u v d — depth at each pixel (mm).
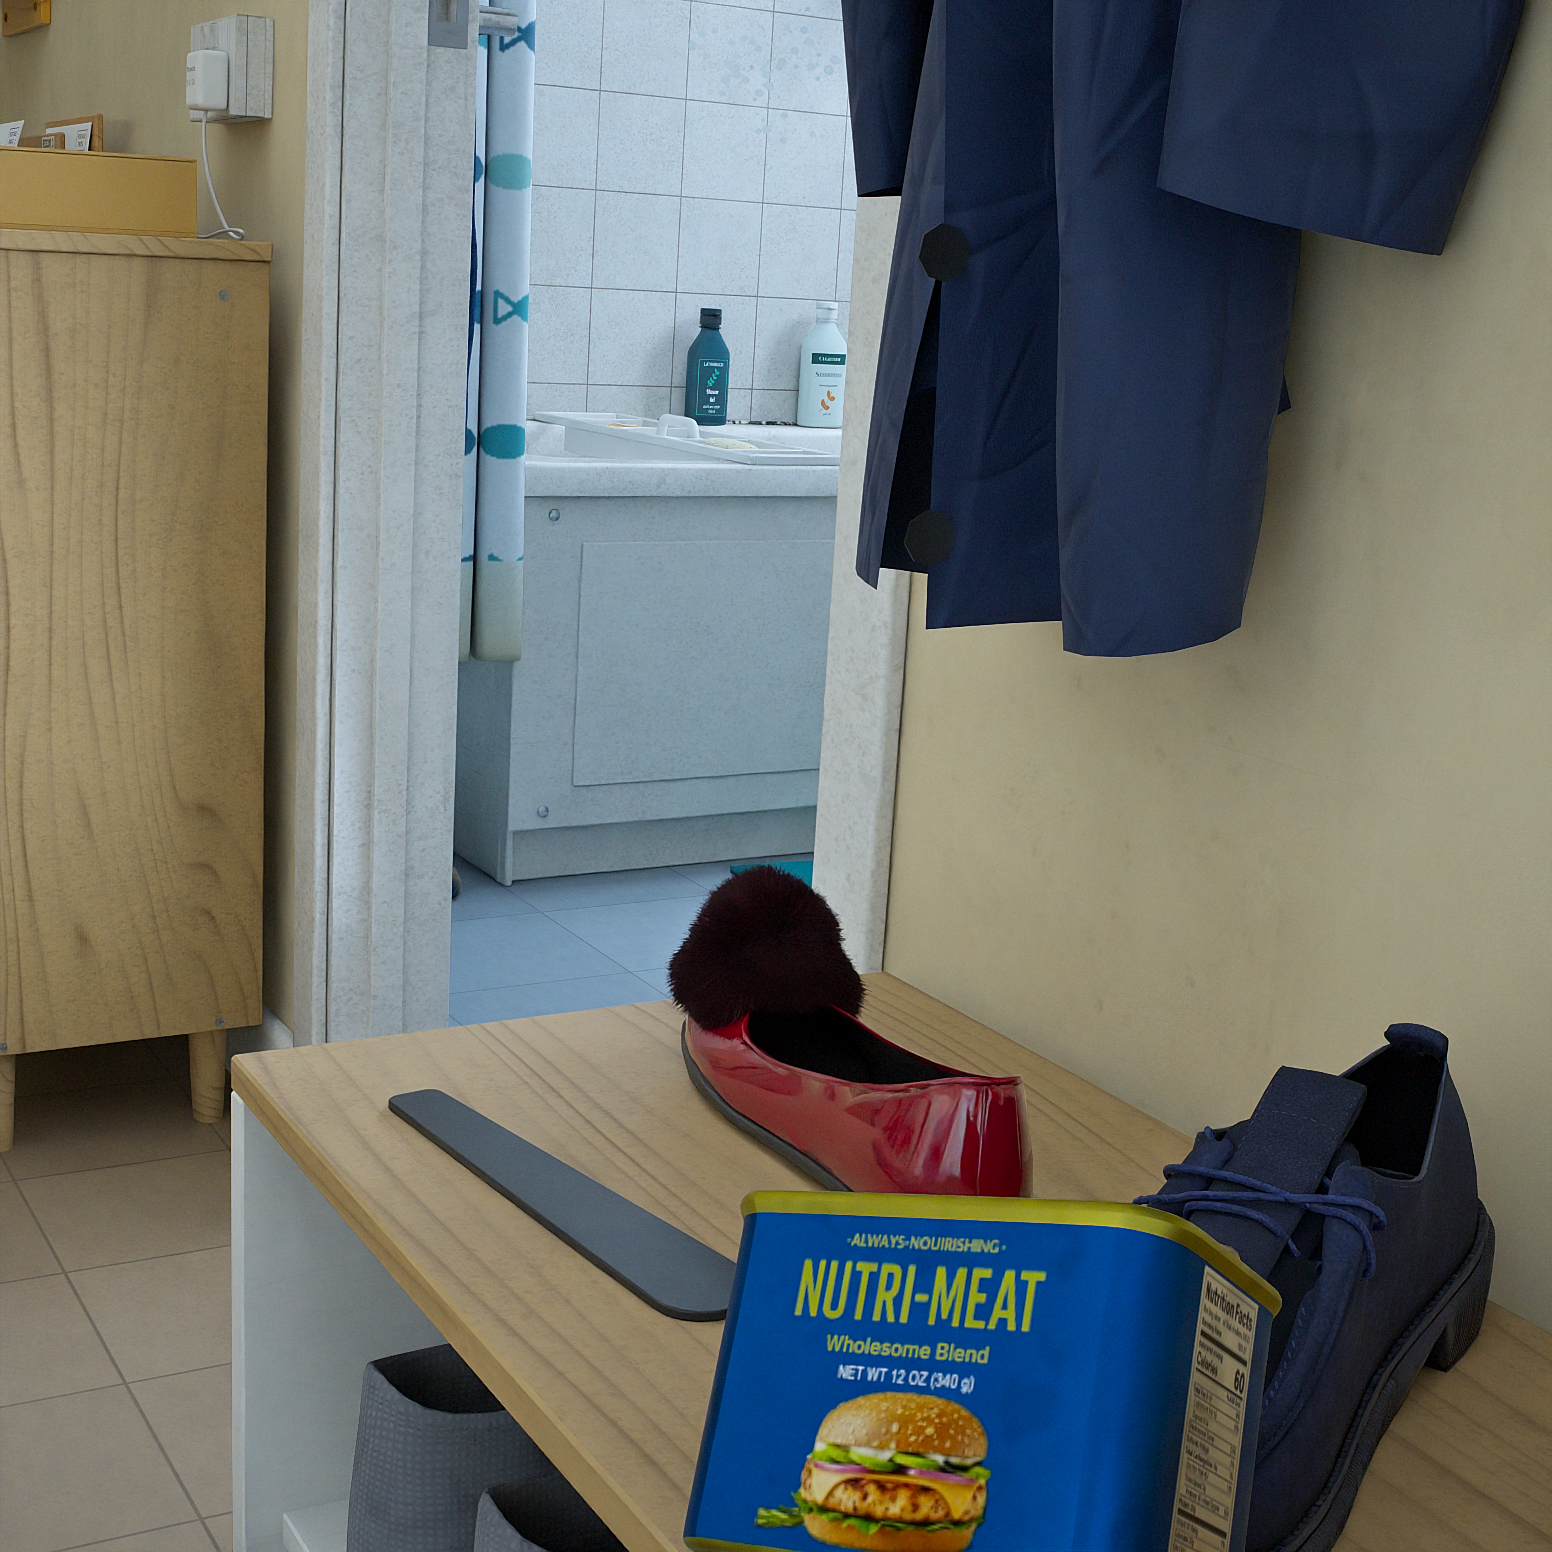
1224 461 769
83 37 2468
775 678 2945
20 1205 1805
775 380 3637
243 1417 942
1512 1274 770
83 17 2464
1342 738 829
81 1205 1813
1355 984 830
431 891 1915
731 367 3590
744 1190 815
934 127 828
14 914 1842
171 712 1873
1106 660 948
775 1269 526
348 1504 971
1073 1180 842
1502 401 752
